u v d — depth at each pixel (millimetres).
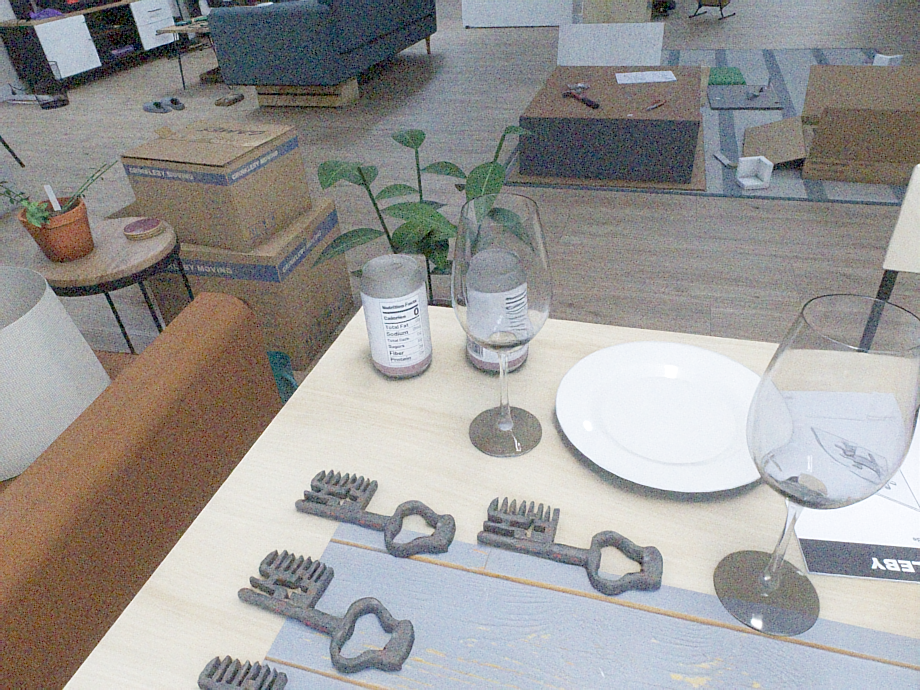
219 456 1076
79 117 4664
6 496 775
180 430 966
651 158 2895
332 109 4384
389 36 4718
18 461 1027
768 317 2035
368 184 1454
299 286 1873
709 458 554
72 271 1461
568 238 2575
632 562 482
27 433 1023
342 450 600
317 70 4037
